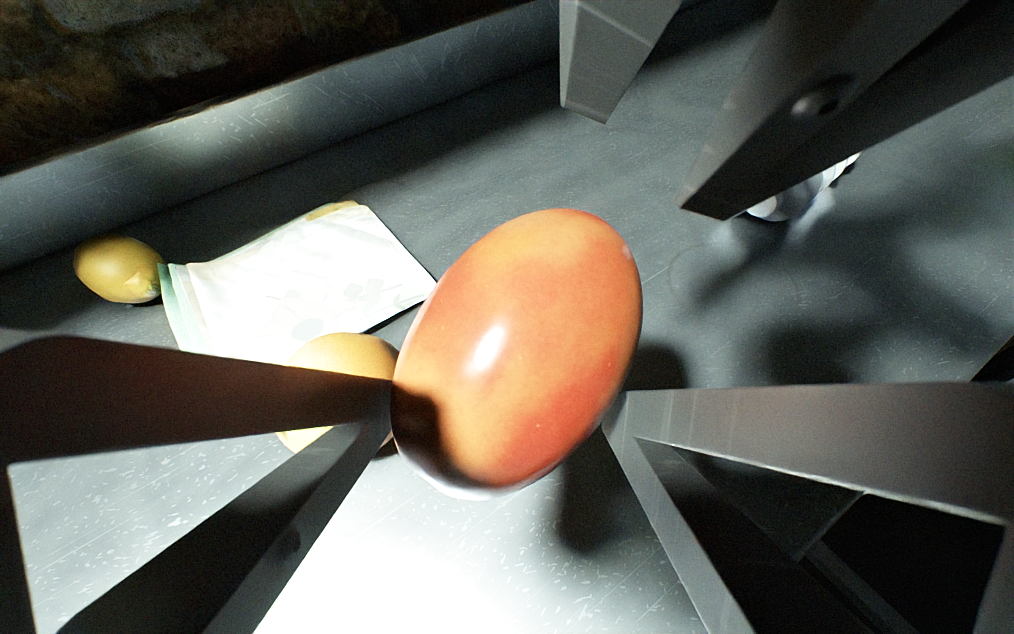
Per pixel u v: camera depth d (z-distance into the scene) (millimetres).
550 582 171
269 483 66
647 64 479
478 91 478
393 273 285
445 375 70
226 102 356
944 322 229
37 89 327
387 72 413
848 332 231
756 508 181
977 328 225
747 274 265
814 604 50
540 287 69
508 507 191
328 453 74
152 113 382
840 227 283
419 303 278
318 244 314
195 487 212
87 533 203
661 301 258
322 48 421
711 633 55
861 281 253
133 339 283
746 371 223
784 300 249
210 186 390
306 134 408
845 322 236
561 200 333
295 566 61
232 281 297
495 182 358
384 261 295
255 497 63
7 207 321
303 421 60
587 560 175
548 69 497
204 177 382
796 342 231
